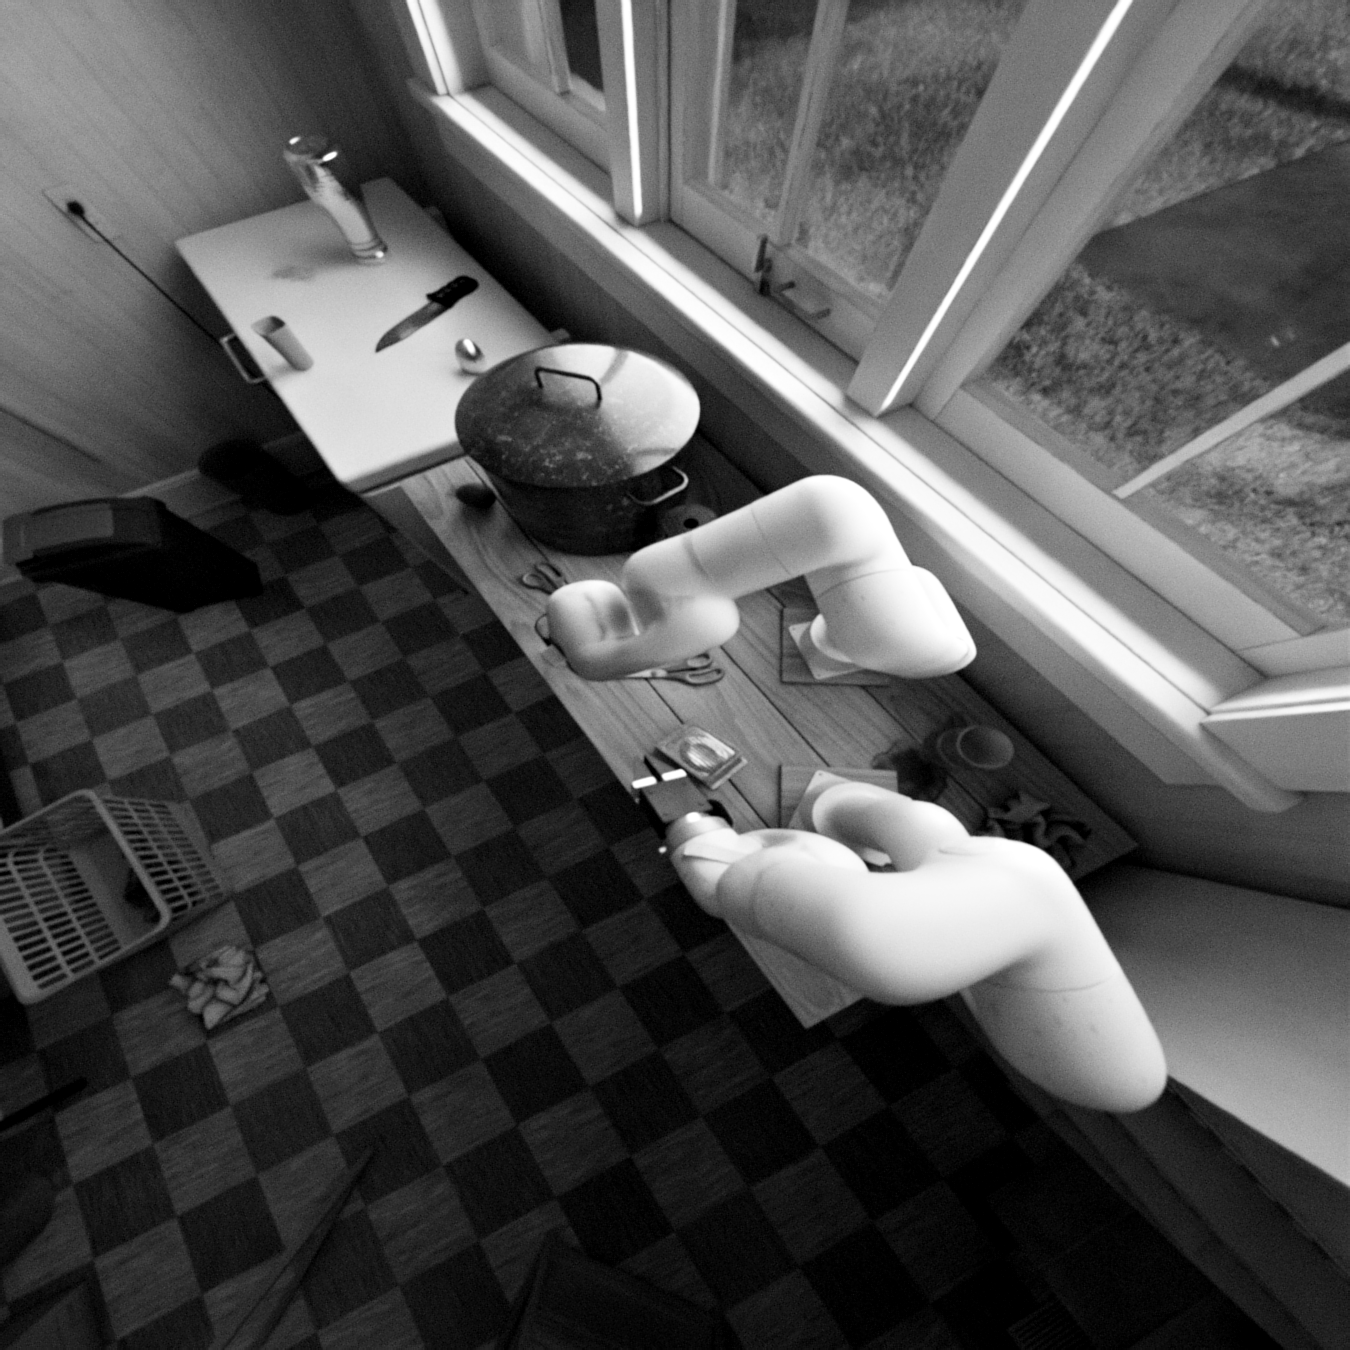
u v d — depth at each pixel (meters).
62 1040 1.410
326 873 1.536
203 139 1.144
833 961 0.250
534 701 1.699
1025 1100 1.229
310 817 1.595
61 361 1.401
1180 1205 0.860
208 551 1.666
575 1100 1.322
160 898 1.284
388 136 1.270
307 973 1.445
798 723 0.772
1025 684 0.712
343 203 1.041
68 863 1.573
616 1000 1.396
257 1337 1.152
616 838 1.541
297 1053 1.380
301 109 1.167
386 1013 1.404
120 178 1.144
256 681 1.761
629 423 0.653
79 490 1.748
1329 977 0.450
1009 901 0.252
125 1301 1.219
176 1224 1.265
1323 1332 0.585
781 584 0.854
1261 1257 0.608
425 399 1.027
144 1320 1.206
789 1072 1.326
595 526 0.770
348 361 1.071
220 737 1.696
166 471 1.820
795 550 0.326
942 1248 1.199
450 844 1.552
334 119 1.203
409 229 1.217
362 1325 1.189
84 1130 1.338
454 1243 1.233
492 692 1.716
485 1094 1.333
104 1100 1.359
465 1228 1.242
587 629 0.415
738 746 0.763
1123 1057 0.234
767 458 0.877
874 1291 1.178
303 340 1.098
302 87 1.137
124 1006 1.433
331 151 0.970
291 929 1.486
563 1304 1.143
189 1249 1.247
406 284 1.149
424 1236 1.240
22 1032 1.420
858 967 0.238
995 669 0.744
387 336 1.085
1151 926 0.608
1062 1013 0.243
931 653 0.379
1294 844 0.532
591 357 0.695
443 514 0.928
